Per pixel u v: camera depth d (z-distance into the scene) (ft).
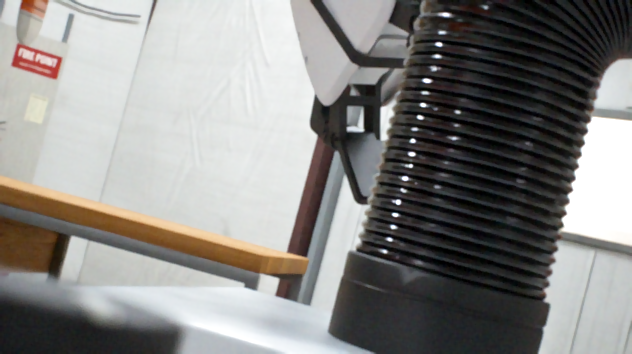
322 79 2.196
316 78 2.217
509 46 1.346
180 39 31.007
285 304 1.737
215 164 28.229
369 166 2.155
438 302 1.330
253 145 27.149
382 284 1.358
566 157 1.378
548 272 1.398
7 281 0.260
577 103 1.386
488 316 1.334
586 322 18.741
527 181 1.350
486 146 1.341
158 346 0.255
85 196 32.155
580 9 1.358
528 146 1.347
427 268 1.342
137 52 32.540
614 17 1.378
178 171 29.504
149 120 31.271
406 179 1.376
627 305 18.208
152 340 0.254
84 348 0.245
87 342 0.245
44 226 7.254
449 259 1.337
